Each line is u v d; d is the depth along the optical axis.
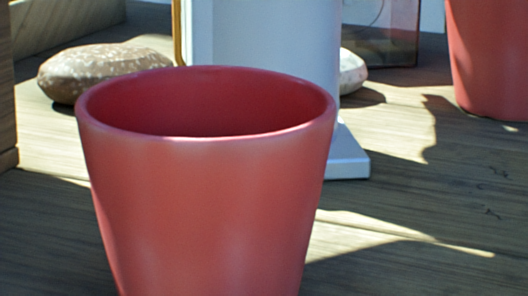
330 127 0.483
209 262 0.472
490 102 0.783
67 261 0.573
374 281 0.556
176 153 0.450
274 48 0.657
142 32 1.008
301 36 0.660
